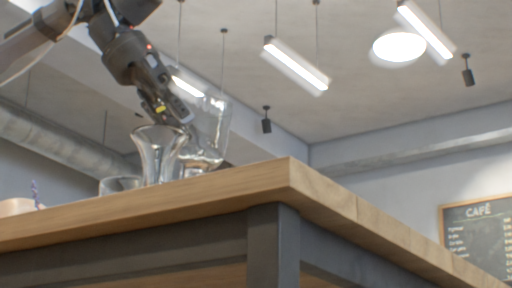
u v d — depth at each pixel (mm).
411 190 6626
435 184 6533
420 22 4374
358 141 7027
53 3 1383
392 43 5540
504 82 6155
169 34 5612
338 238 1013
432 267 1154
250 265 898
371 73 6071
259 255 896
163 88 1229
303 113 6702
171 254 970
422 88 6271
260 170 893
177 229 977
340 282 1021
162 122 1308
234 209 938
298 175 885
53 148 6045
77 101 6560
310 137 7130
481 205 6265
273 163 887
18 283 1089
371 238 1031
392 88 6280
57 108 6681
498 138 6181
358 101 6490
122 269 1002
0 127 5690
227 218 944
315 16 5380
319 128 6960
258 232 906
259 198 903
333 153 7119
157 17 5417
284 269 886
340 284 1030
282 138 6939
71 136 6186
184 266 963
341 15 5363
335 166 6826
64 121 6906
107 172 6459
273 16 5389
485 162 6369
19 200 1774
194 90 5126
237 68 6035
